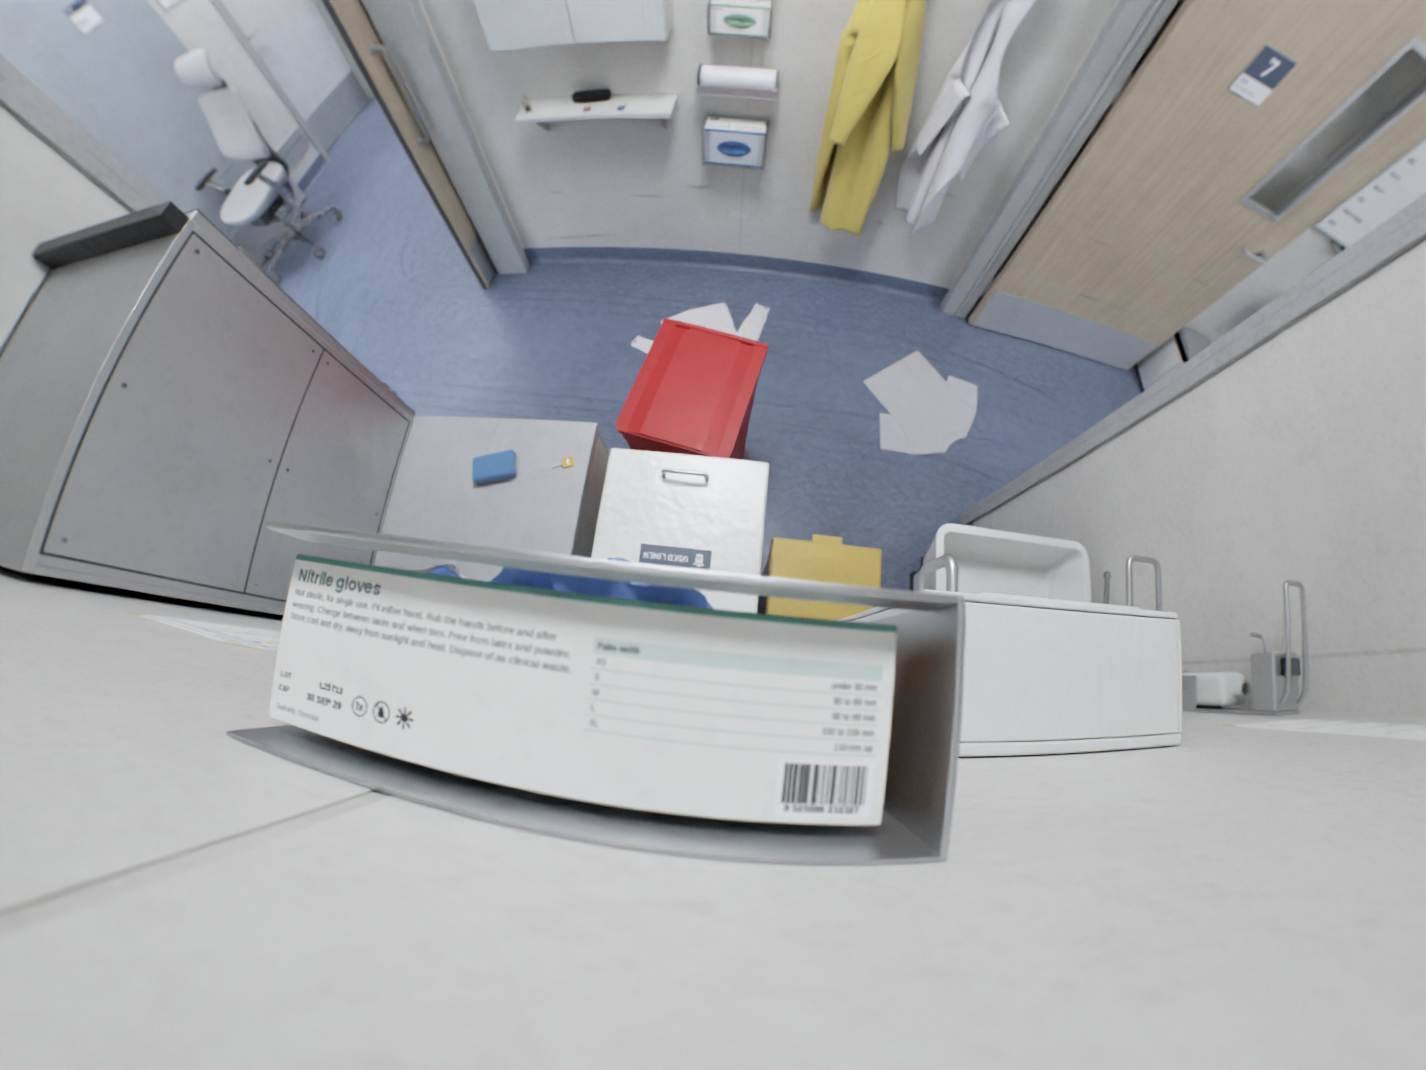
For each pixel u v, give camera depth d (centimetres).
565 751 13.9
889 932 8.3
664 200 189.1
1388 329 38.3
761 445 206.0
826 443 207.5
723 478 107.1
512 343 215.0
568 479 104.8
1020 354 226.0
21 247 33.1
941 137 134.7
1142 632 32.3
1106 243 153.5
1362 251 39.4
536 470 105.1
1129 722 30.5
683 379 133.3
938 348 223.2
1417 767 14.2
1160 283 162.8
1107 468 110.9
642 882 10.1
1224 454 72.4
